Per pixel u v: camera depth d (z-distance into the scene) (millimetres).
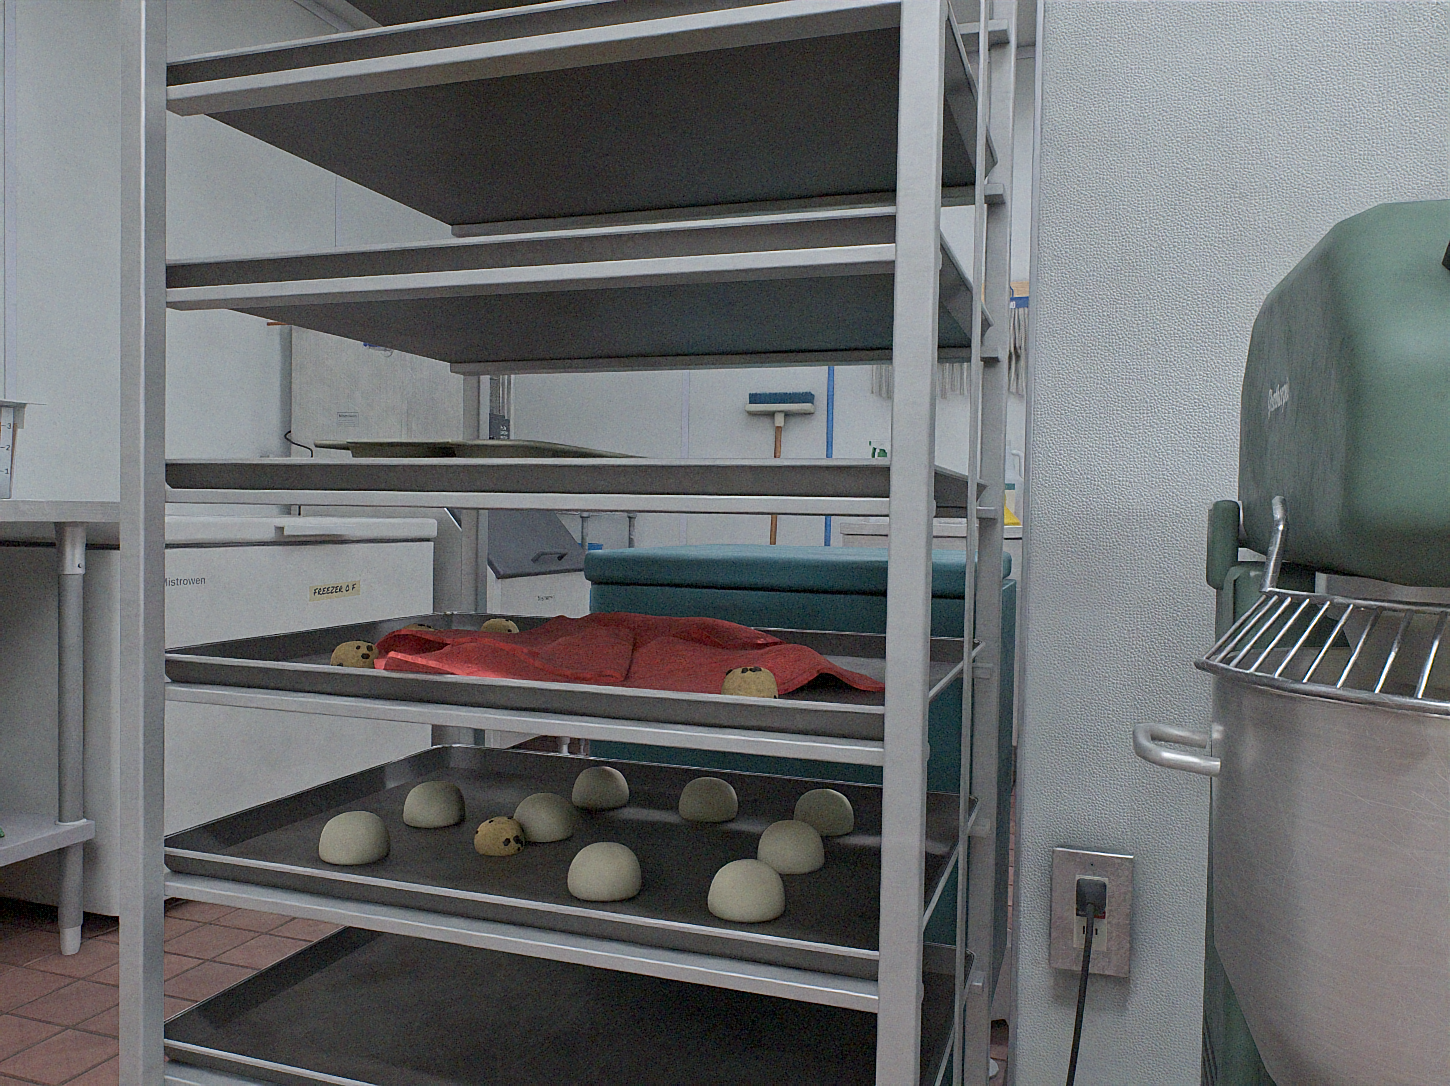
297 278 893
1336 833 589
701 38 770
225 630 2524
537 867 980
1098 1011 1213
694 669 978
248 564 2586
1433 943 551
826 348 1170
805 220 745
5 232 2708
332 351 3549
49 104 2812
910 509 693
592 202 1224
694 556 1417
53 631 2316
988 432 1168
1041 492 1220
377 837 988
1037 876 1231
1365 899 576
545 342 1165
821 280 835
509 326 1068
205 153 3296
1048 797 1225
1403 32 1098
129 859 907
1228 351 1156
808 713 756
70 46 2864
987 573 1171
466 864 985
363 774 1226
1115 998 1207
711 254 779
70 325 2886
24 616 2342
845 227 741
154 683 911
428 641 1076
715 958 790
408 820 1097
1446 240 576
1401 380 531
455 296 924
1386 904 567
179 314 3221
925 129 684
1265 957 639
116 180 3006
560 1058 973
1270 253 1141
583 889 895
